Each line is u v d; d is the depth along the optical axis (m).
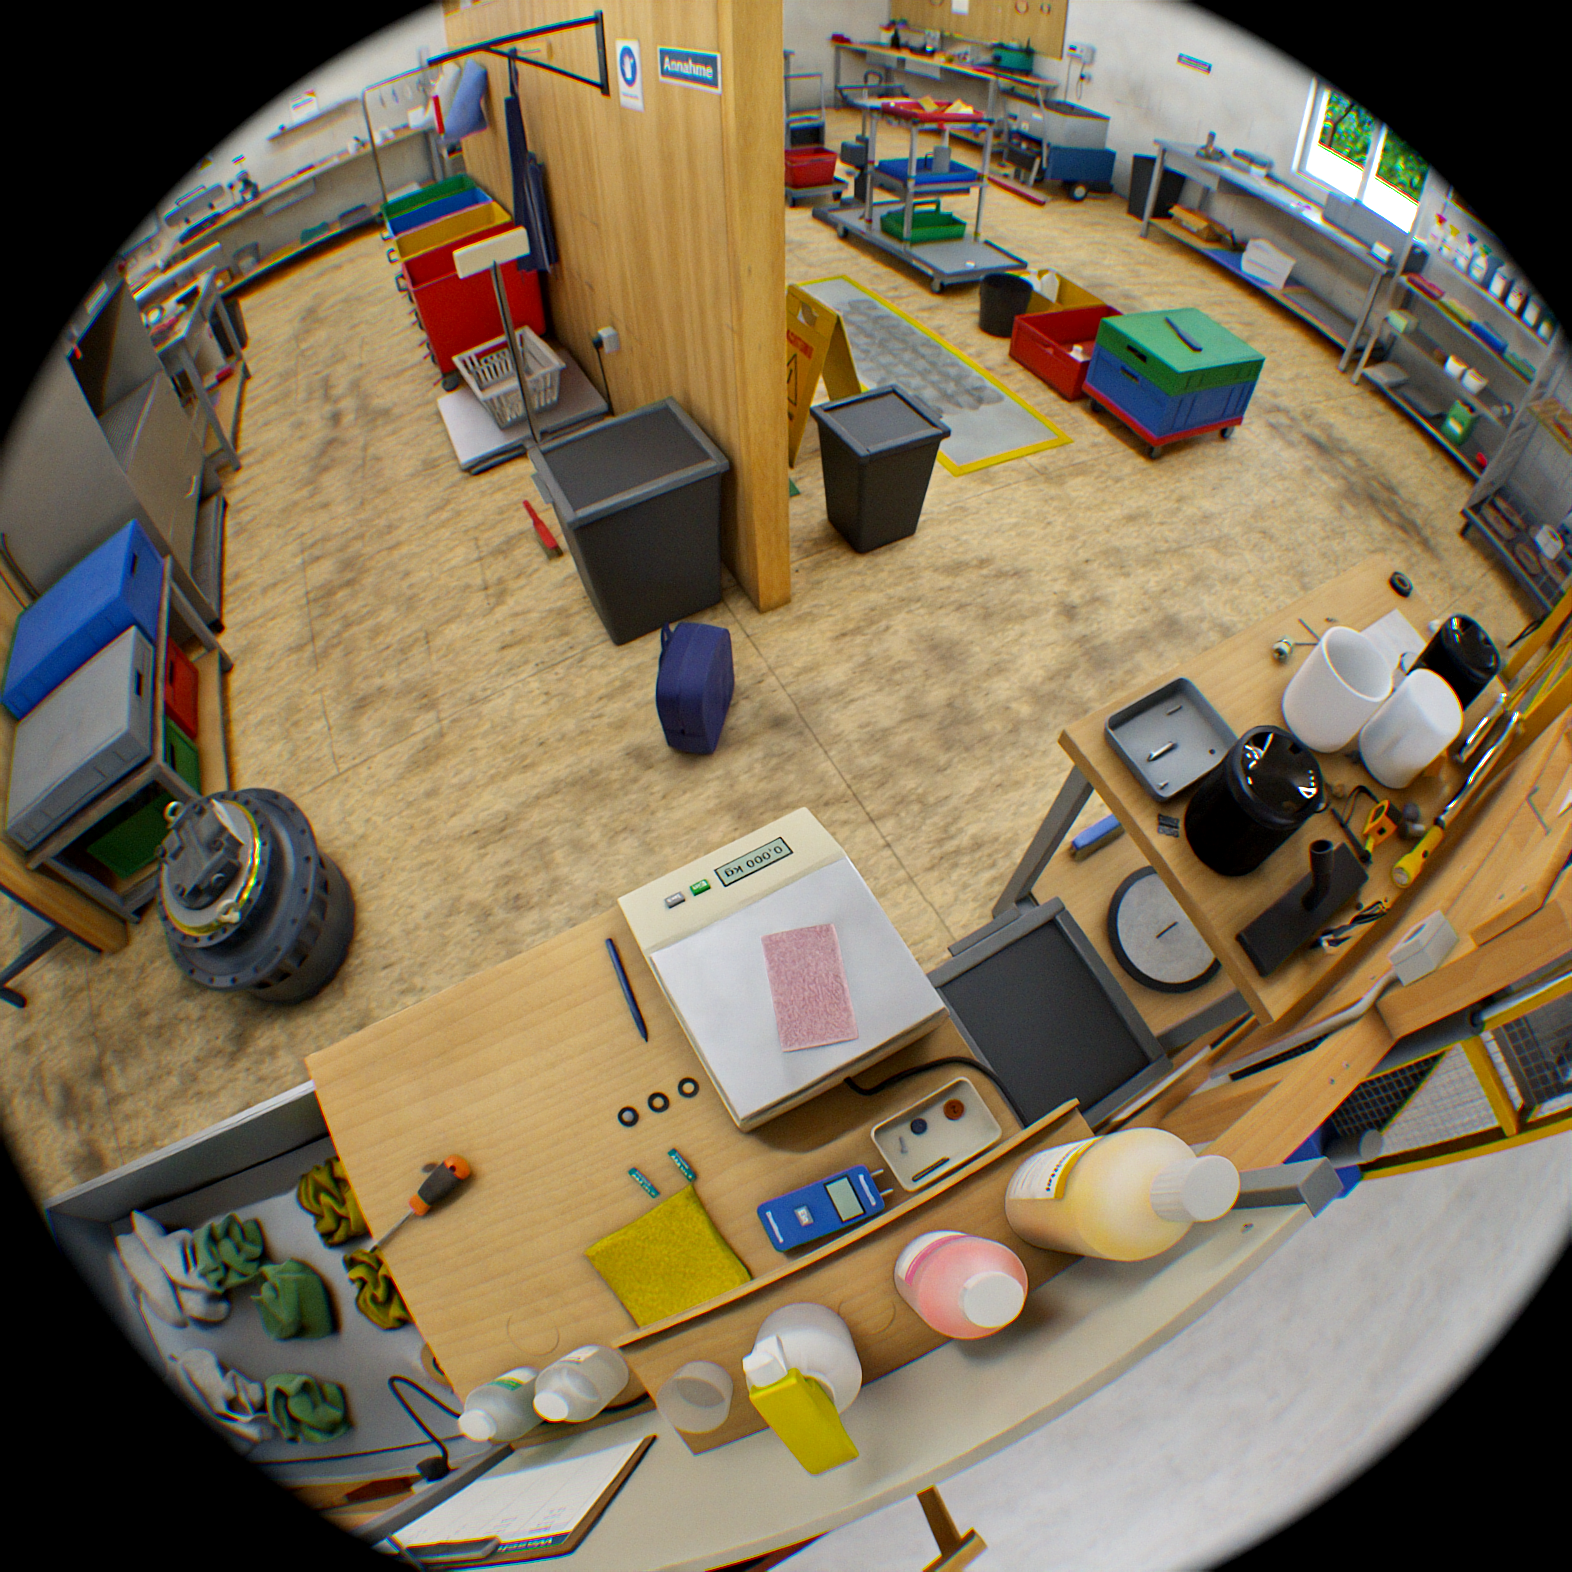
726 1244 0.811
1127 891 1.728
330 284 3.983
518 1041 0.923
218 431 2.649
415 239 2.919
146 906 1.865
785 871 0.957
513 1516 0.367
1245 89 2.897
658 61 1.090
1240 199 3.695
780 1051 0.832
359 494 2.699
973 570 2.447
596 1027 0.936
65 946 1.768
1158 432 2.593
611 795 2.068
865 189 3.677
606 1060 0.917
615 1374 0.680
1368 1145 2.223
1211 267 3.976
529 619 2.351
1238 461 2.827
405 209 3.389
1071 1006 1.308
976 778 2.098
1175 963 1.668
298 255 4.519
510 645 2.304
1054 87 4.230
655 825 2.029
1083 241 3.943
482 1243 0.796
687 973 0.872
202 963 1.502
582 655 2.282
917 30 4.622
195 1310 0.836
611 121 1.449
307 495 2.729
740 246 1.311
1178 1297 0.343
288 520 2.659
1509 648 2.435
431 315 2.599
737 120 1.044
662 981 0.869
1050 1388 0.321
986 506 2.595
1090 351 3.152
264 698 2.230
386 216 3.345
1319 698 1.119
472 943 1.870
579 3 1.154
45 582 1.630
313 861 1.641
